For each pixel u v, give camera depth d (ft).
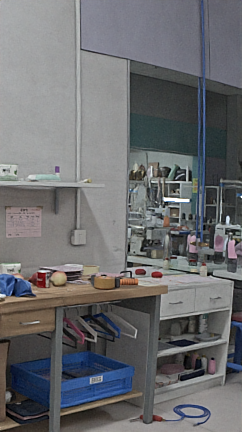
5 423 9.498
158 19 11.247
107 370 11.337
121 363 10.956
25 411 9.554
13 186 10.421
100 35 10.587
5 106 9.952
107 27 10.627
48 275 9.548
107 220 11.736
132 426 10.657
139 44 11.131
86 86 10.735
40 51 10.038
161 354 11.498
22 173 10.455
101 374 10.321
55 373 9.270
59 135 10.676
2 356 9.177
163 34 11.407
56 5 9.964
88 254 11.671
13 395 10.383
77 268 10.345
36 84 10.164
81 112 10.814
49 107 10.421
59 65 10.315
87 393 10.316
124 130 11.458
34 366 11.154
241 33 12.698
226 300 12.251
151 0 11.038
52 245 11.162
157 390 11.813
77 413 11.339
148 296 10.291
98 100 10.956
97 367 11.597
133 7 10.840
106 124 11.187
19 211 10.603
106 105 11.083
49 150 10.639
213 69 12.415
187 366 13.108
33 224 10.824
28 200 10.654
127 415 11.198
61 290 9.460
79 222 11.315
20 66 9.907
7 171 9.911
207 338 12.318
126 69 11.141
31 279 9.884
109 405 11.748
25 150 10.375
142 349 11.368
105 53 10.747
